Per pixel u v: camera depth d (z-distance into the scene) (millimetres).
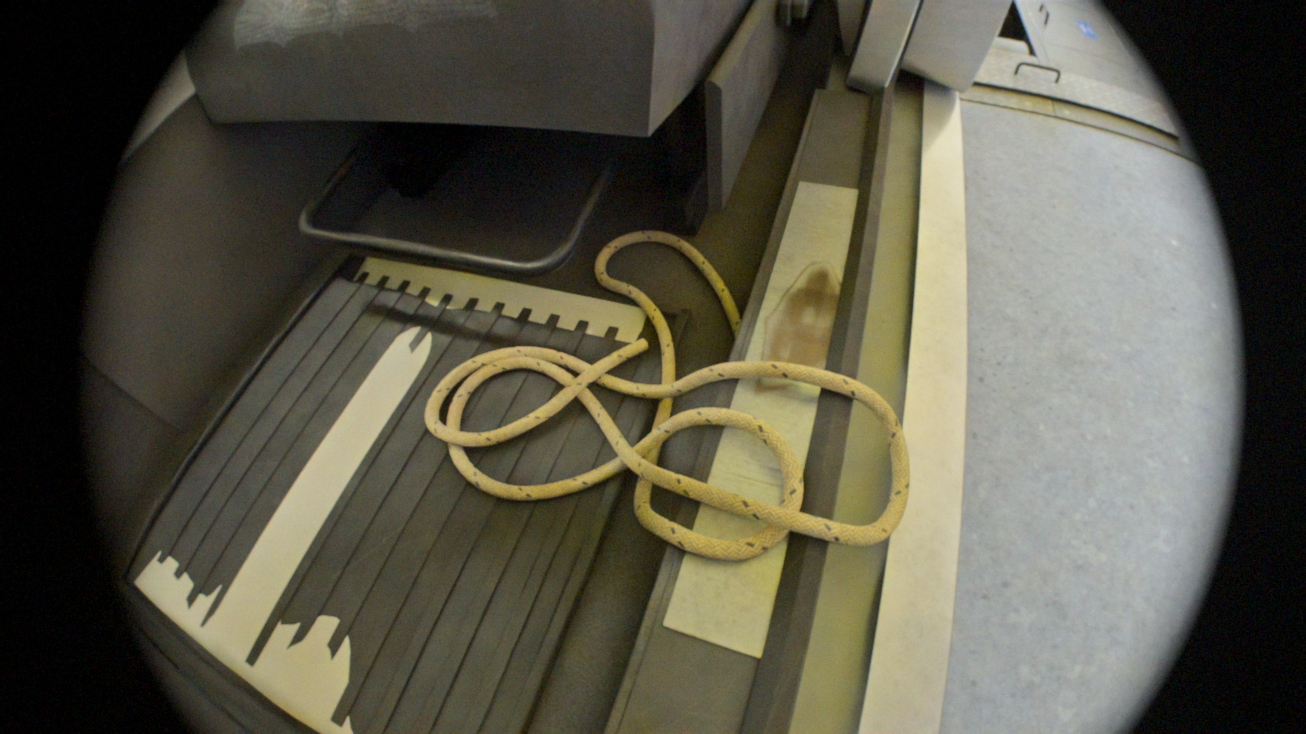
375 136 631
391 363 488
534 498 391
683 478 311
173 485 433
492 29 287
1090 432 620
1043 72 1072
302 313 542
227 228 480
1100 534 551
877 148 472
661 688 257
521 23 279
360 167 622
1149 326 694
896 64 540
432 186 664
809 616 263
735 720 245
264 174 503
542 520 390
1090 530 555
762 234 547
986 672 495
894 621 286
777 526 280
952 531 317
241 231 495
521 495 390
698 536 285
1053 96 1016
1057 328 710
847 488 345
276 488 427
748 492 309
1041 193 866
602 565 371
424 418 450
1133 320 703
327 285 566
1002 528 572
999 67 1090
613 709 254
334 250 613
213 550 396
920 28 537
